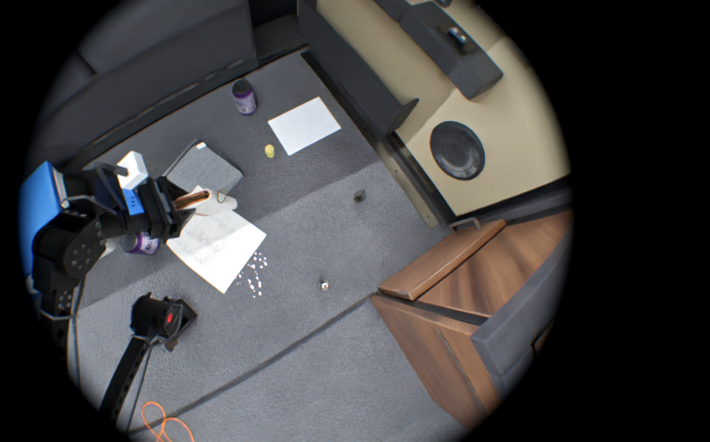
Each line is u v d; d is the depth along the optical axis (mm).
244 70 857
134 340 493
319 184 795
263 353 685
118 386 419
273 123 837
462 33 406
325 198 785
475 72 389
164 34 546
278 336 696
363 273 737
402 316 511
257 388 663
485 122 498
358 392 664
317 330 699
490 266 415
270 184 792
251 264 738
